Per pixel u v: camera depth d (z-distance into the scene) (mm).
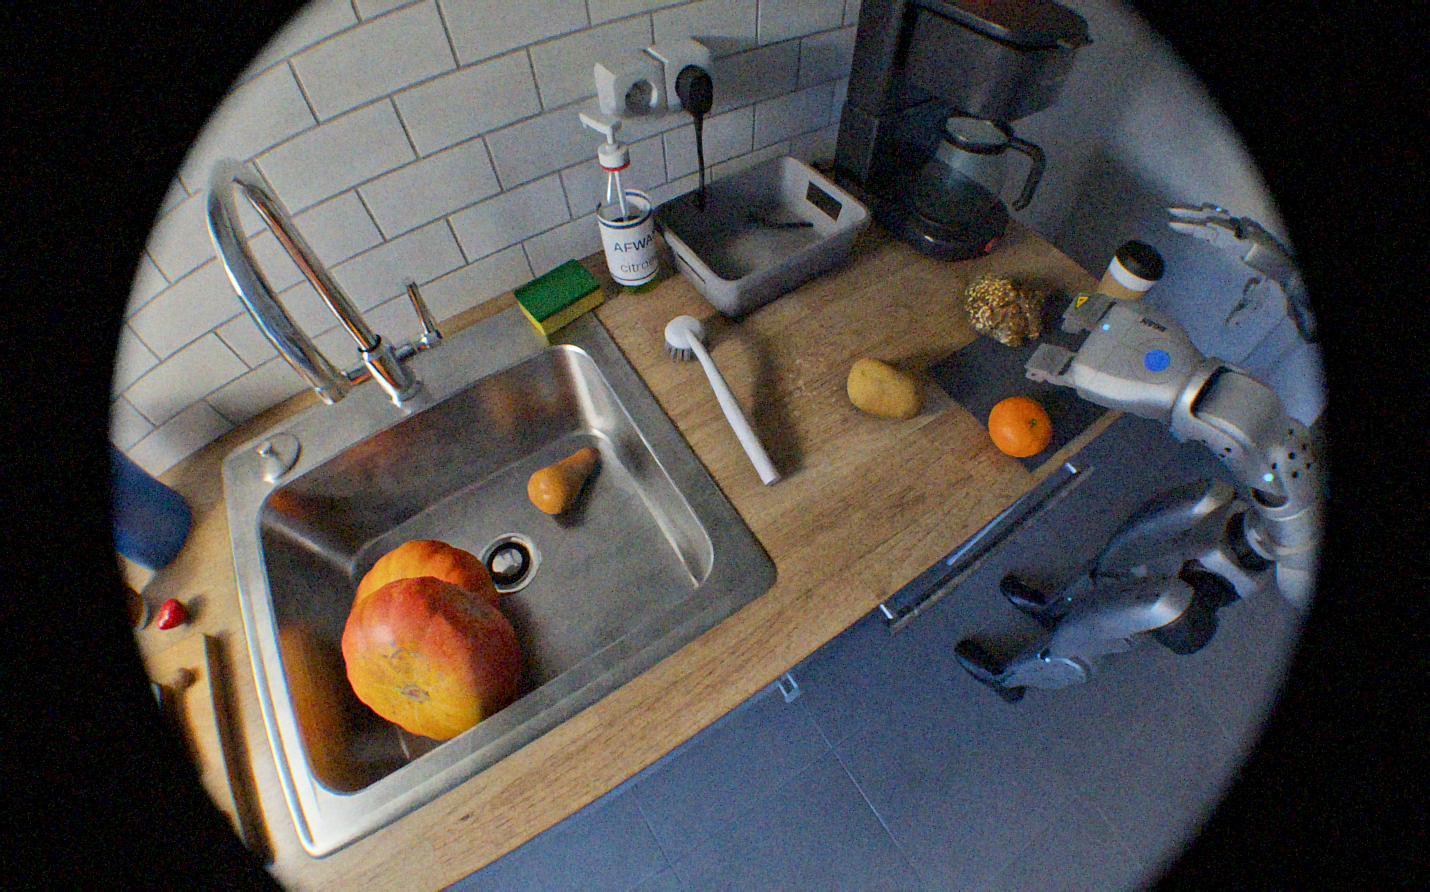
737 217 778
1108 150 1419
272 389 626
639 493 764
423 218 590
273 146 441
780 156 751
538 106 568
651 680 481
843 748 1239
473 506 757
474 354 674
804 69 717
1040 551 1473
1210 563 689
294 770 432
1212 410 325
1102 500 1547
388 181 536
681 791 1198
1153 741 1204
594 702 470
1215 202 1219
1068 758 1202
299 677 494
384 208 555
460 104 520
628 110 583
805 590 520
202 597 515
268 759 437
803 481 579
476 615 481
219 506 572
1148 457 1619
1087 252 1651
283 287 547
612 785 437
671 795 1194
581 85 576
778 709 1286
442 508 756
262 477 582
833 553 538
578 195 684
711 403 633
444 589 483
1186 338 354
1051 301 712
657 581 699
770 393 639
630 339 685
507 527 740
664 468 588
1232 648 1303
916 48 573
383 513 713
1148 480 1577
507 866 1114
